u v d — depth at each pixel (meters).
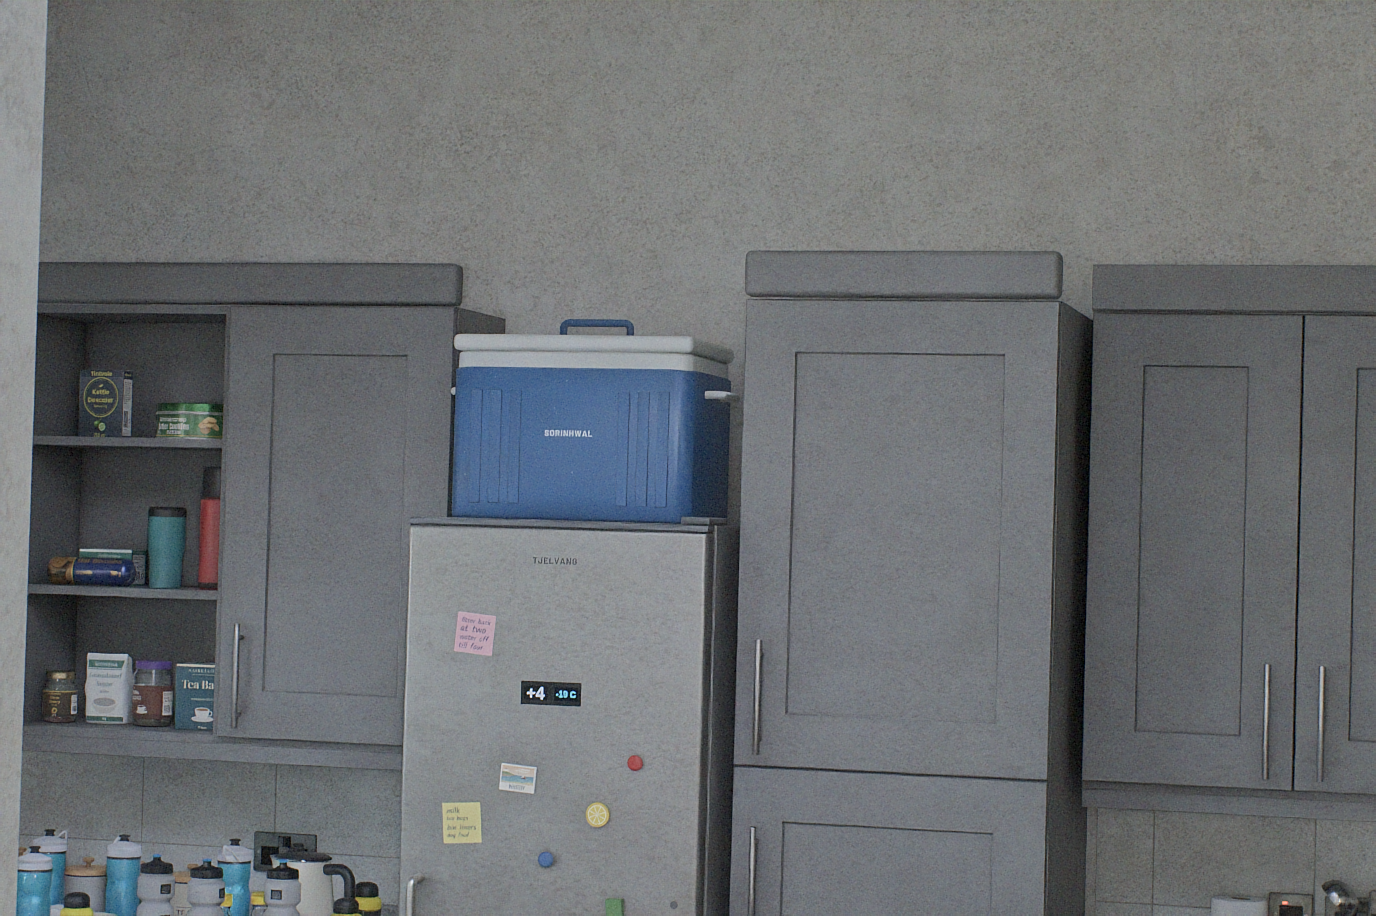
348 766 5.923
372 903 6.116
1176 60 5.836
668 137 6.113
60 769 6.430
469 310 5.960
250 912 6.286
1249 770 5.427
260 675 5.961
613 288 6.134
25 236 2.102
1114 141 5.864
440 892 5.455
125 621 6.373
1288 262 5.765
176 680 6.136
